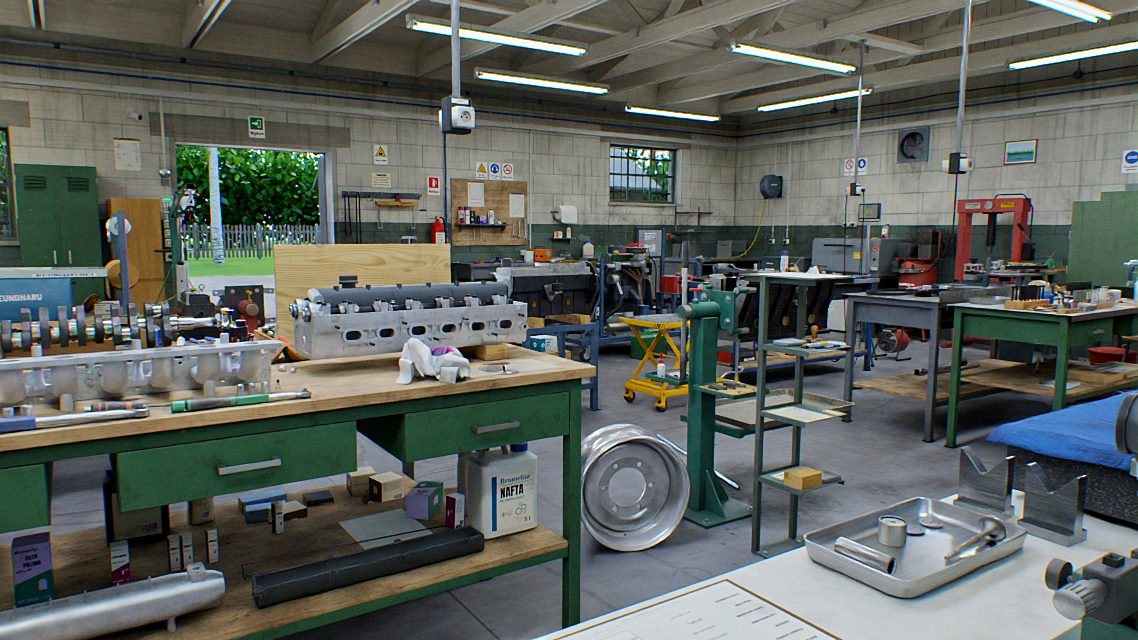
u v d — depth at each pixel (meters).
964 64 4.255
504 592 2.656
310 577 1.865
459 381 1.947
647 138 10.454
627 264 7.725
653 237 8.440
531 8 6.445
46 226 6.402
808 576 0.812
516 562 2.127
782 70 8.691
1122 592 0.557
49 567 1.845
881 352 7.963
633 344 7.489
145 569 2.024
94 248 6.608
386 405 1.860
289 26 7.717
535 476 2.281
